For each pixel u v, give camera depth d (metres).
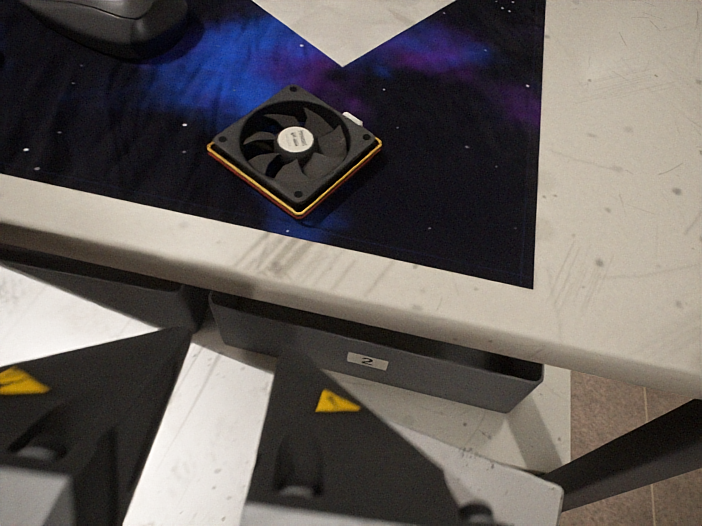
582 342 0.240
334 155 0.276
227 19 0.338
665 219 0.280
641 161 0.301
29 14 0.326
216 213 0.260
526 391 0.624
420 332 0.258
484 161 0.291
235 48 0.324
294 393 0.107
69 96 0.293
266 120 0.287
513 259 0.259
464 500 0.169
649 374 0.245
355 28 0.341
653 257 0.267
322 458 0.087
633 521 1.006
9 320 0.189
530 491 0.172
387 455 0.091
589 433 1.087
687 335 0.245
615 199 0.285
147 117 0.289
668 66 0.347
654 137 0.312
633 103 0.326
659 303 0.253
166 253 0.248
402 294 0.246
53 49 0.312
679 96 0.332
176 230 0.255
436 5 0.360
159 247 0.249
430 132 0.299
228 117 0.294
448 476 0.173
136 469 0.105
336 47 0.330
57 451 0.074
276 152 0.269
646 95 0.331
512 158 0.293
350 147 0.269
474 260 0.257
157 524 0.160
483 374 0.611
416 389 0.699
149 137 0.282
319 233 0.258
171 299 0.640
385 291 0.246
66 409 0.086
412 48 0.336
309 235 0.257
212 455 0.171
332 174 0.258
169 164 0.274
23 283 0.197
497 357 0.741
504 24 0.356
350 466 0.085
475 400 0.684
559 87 0.328
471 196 0.277
